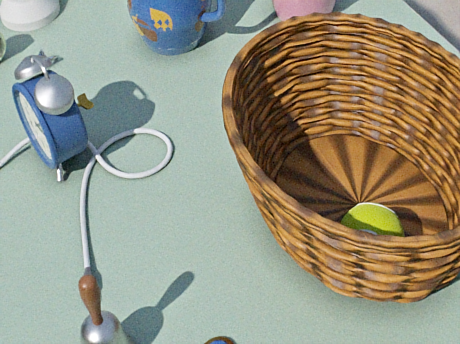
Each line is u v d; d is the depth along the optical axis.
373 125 0.991
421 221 0.892
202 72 1.107
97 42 1.168
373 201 0.917
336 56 0.974
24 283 0.874
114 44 1.162
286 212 0.757
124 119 1.050
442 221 0.891
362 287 0.800
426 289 0.786
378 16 1.171
